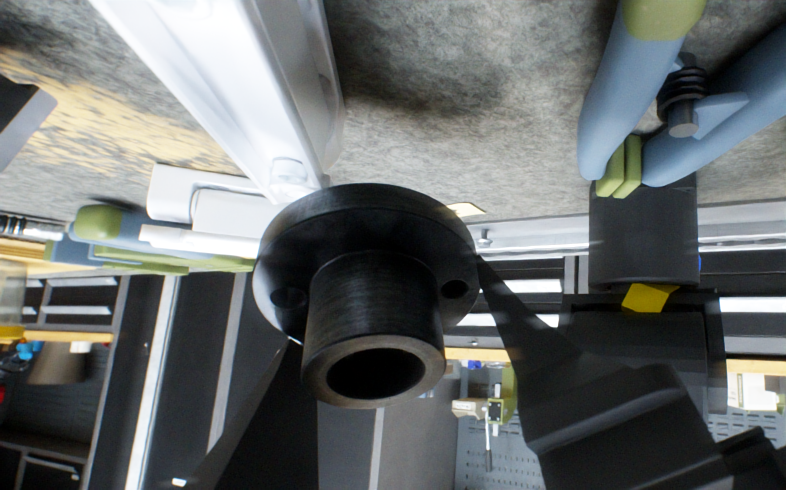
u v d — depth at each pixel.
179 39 0.081
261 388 0.131
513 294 0.119
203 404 1.762
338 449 1.499
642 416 0.073
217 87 0.096
